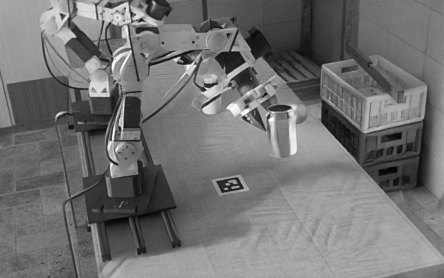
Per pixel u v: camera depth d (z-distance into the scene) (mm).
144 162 1734
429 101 2778
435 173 2833
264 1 3726
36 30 3377
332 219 1475
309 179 1628
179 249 1405
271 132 1444
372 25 3149
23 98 3527
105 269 1358
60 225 2808
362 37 3272
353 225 1451
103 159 1766
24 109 3557
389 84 2613
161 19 1796
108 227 1489
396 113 2827
